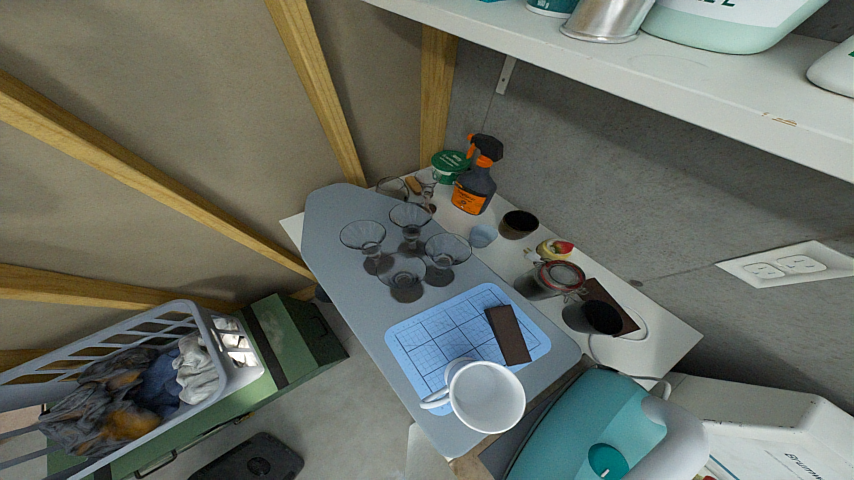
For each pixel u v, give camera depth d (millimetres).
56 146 340
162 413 719
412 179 717
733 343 471
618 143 403
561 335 401
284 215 799
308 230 515
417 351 381
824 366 382
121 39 336
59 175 426
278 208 758
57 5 291
